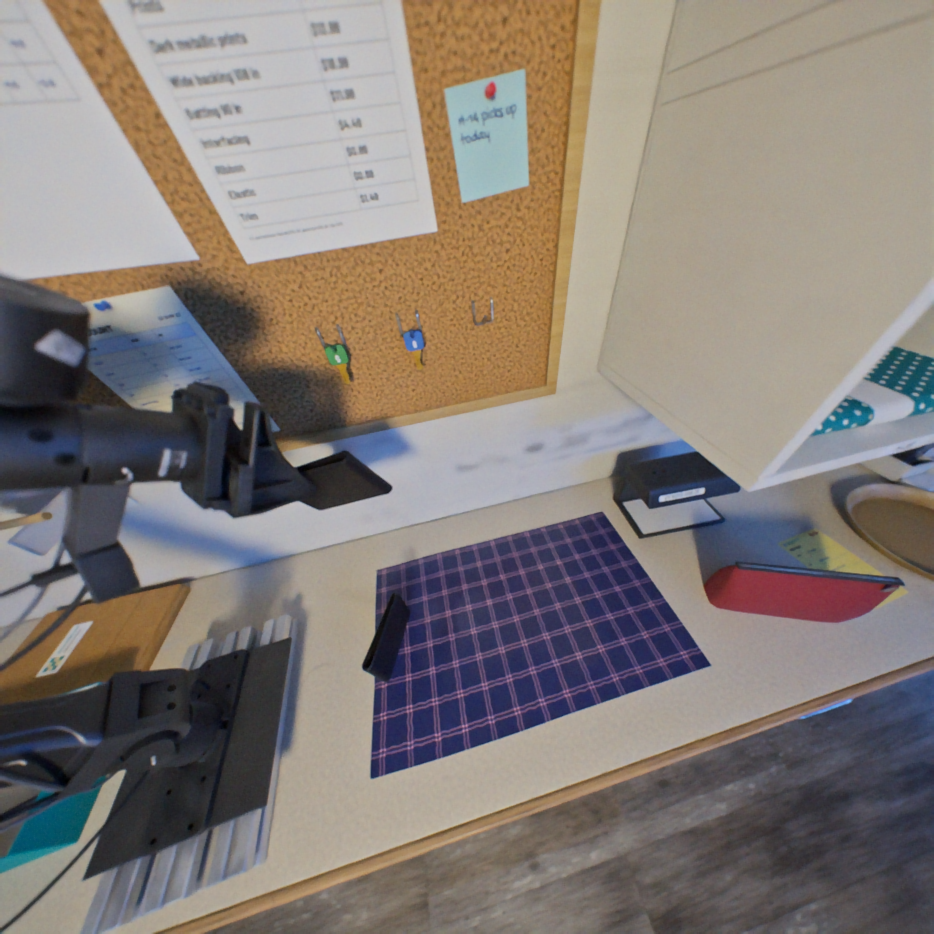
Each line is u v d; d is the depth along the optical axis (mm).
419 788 379
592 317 439
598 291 415
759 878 814
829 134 189
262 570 633
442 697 443
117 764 297
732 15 222
